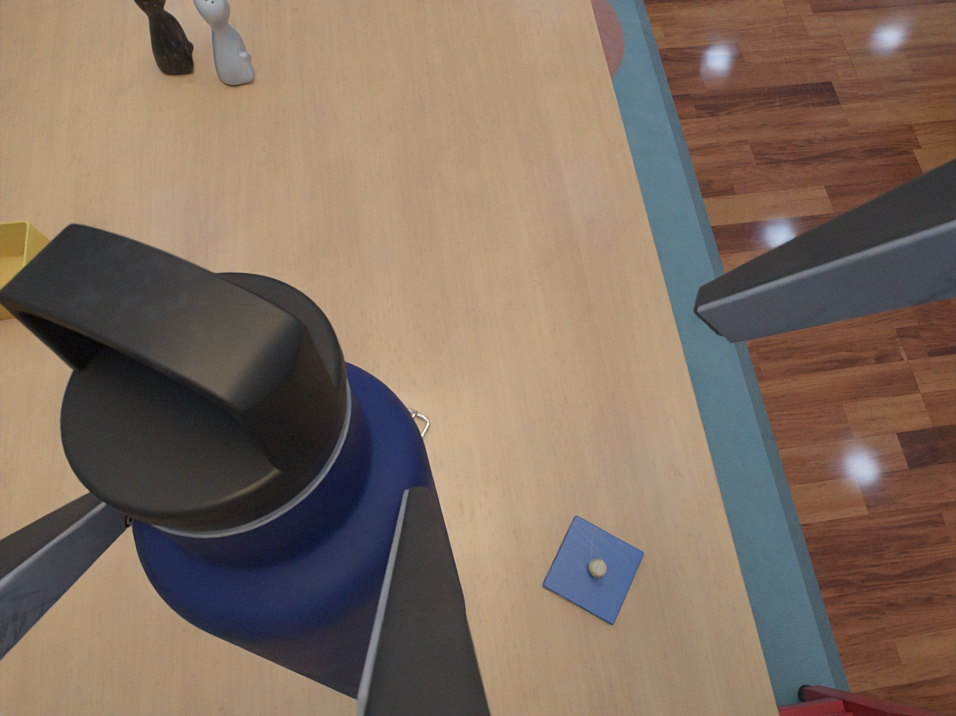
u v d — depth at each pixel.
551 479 0.646
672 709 0.581
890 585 1.114
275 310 0.101
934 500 1.167
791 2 1.562
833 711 0.918
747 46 1.510
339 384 0.123
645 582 0.617
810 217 1.358
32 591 0.118
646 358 0.694
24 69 0.787
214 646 0.583
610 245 0.739
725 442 1.181
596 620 0.604
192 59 0.785
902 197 0.085
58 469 0.630
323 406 0.116
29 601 0.117
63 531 0.129
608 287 0.721
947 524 1.153
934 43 1.537
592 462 0.654
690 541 0.632
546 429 0.663
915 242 0.081
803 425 1.204
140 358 0.095
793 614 1.086
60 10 0.820
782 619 1.082
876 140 1.433
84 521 0.134
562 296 0.715
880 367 1.250
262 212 0.734
